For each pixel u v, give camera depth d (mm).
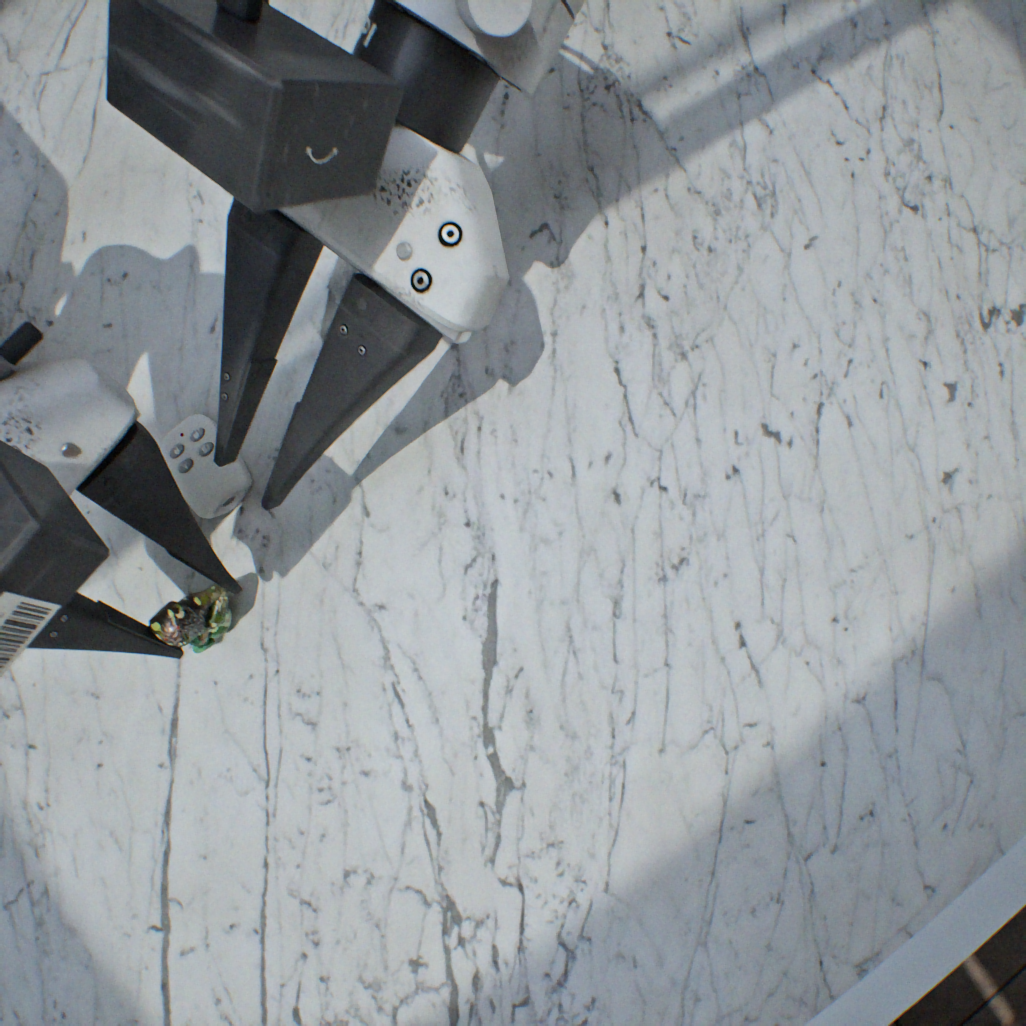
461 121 198
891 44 408
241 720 365
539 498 377
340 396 241
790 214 394
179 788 361
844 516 378
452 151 207
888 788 364
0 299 386
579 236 391
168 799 360
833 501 379
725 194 395
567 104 400
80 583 174
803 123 401
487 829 361
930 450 382
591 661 370
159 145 396
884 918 357
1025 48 410
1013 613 373
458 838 360
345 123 145
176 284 387
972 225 396
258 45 131
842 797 363
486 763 364
